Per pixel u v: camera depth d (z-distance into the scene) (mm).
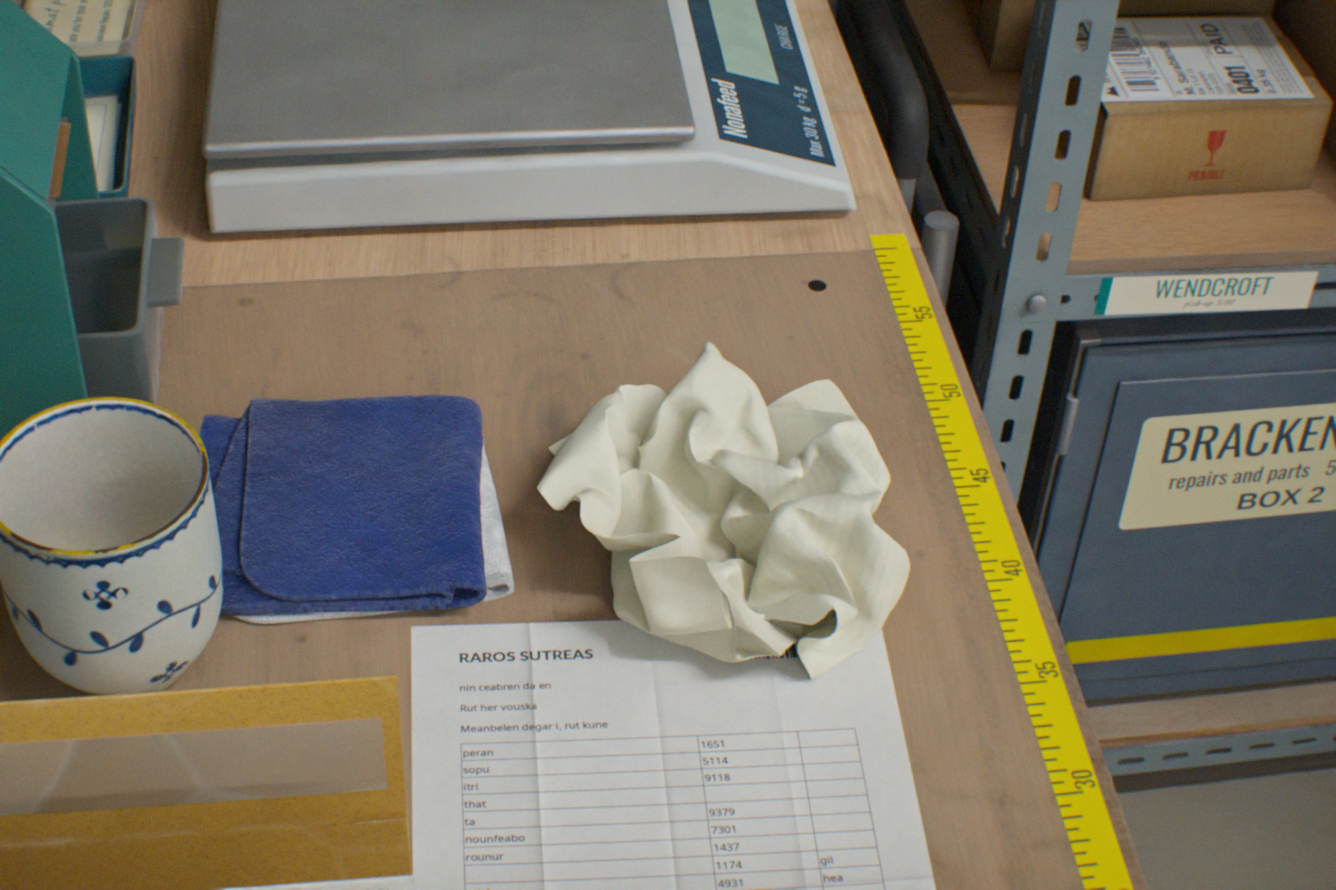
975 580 764
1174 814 1666
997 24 1400
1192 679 1602
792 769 698
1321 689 1636
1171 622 1547
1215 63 1313
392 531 756
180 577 674
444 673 728
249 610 739
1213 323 1375
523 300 882
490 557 756
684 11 984
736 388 791
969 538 780
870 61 1320
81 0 1040
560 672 729
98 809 336
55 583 658
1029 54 1193
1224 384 1385
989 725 713
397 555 747
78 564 650
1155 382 1377
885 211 933
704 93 932
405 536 754
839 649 733
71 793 334
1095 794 689
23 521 710
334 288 886
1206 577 1517
